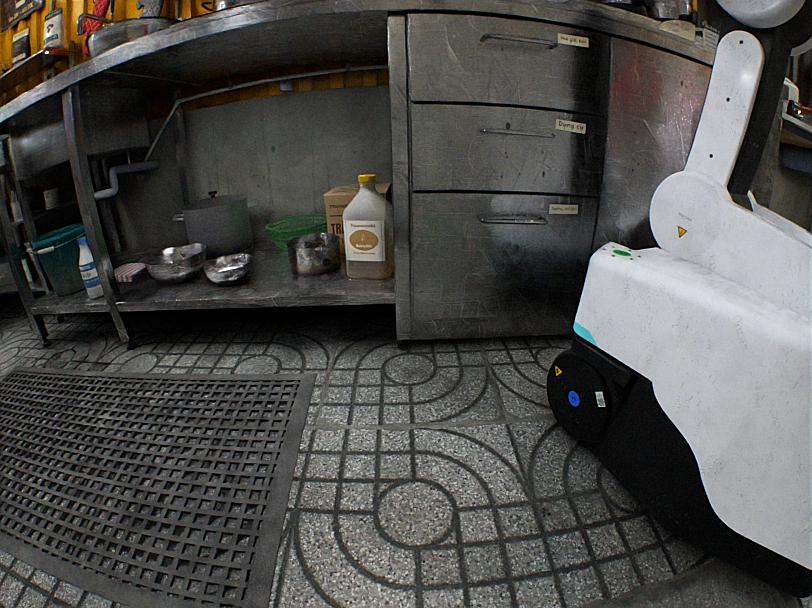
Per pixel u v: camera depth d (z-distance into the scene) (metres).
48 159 0.723
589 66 0.607
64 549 0.364
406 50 0.642
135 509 0.474
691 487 0.356
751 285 0.376
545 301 0.866
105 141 0.831
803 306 0.297
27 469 0.485
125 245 1.440
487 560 0.439
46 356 0.898
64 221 1.359
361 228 0.891
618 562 0.399
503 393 0.780
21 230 1.313
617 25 0.550
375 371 0.871
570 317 0.947
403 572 0.430
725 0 0.268
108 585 0.338
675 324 0.392
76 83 0.604
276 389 0.809
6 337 1.006
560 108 0.655
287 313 1.159
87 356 0.912
